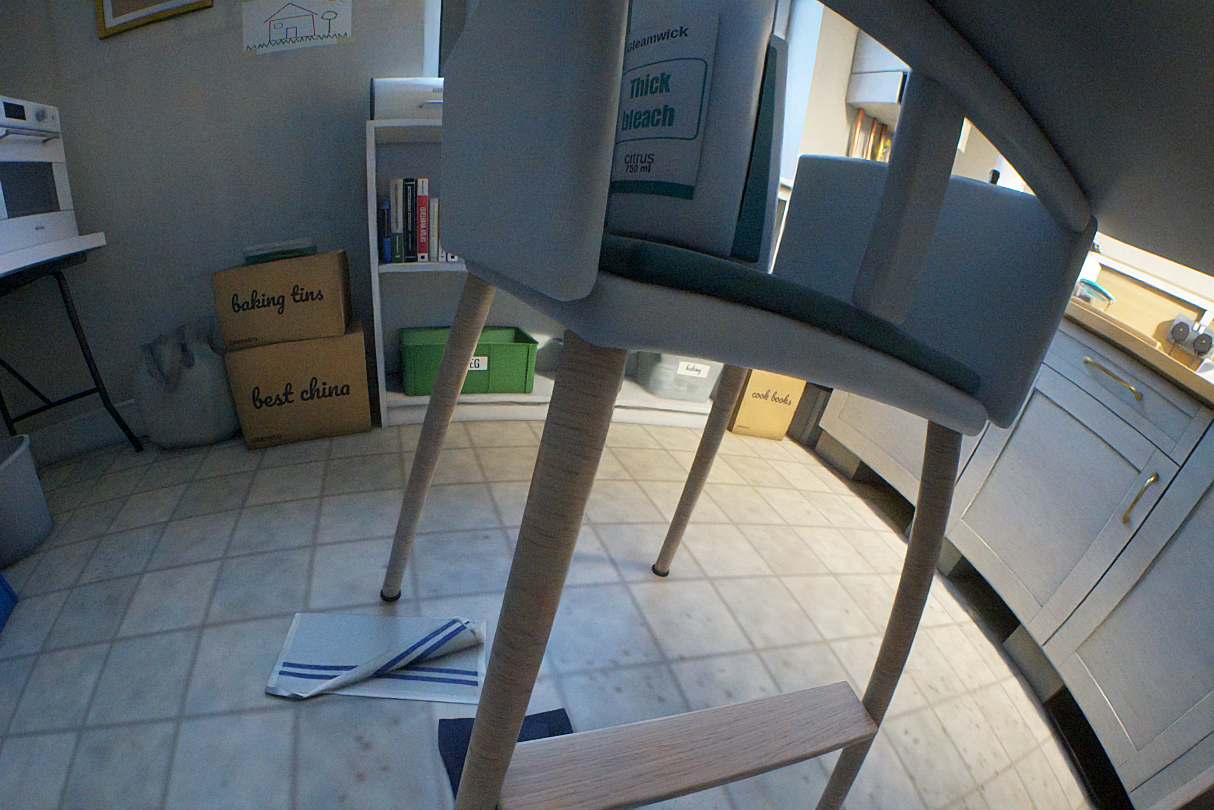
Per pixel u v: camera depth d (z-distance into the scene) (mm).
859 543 1078
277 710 669
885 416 1073
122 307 990
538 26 67
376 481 1084
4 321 829
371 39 539
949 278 176
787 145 831
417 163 870
